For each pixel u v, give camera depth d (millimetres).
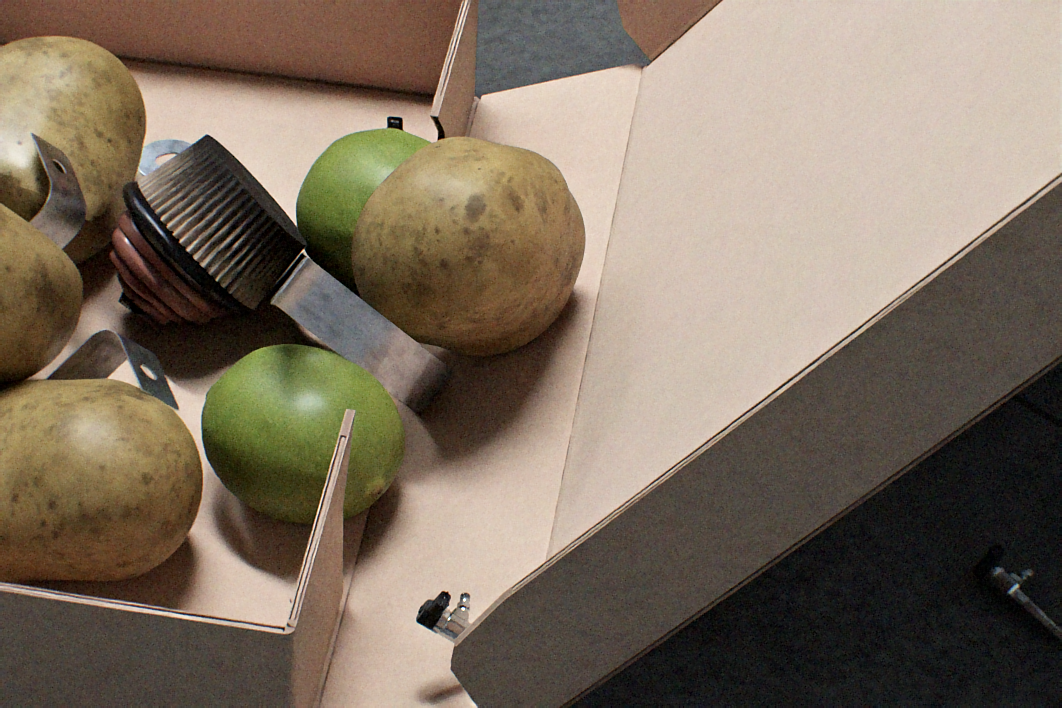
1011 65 835
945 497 983
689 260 952
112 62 1041
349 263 1003
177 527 900
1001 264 692
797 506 764
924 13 910
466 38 1070
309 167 1091
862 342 714
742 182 954
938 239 810
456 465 959
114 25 1127
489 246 921
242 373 931
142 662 848
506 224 924
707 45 1057
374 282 934
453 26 1103
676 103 1049
